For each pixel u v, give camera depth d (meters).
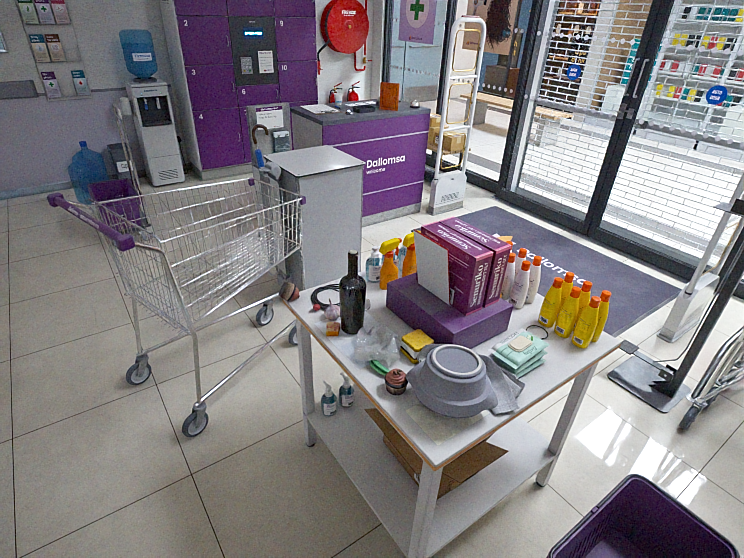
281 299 2.877
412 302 1.374
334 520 1.666
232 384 2.233
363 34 5.188
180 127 4.684
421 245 1.329
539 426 2.077
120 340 2.482
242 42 4.202
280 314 2.740
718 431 2.084
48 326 2.561
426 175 4.809
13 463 1.811
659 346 2.606
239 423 2.030
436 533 1.424
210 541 1.584
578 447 1.983
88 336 2.500
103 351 2.401
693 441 2.030
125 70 4.174
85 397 2.124
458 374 1.036
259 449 1.917
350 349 1.324
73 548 1.543
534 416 2.127
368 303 1.520
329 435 1.733
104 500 1.696
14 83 3.742
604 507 1.216
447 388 1.041
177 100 4.530
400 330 1.410
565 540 1.126
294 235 2.597
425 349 1.265
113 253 1.861
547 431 2.053
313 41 4.586
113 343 2.458
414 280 1.478
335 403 1.788
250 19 4.150
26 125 3.932
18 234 3.505
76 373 2.255
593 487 1.818
